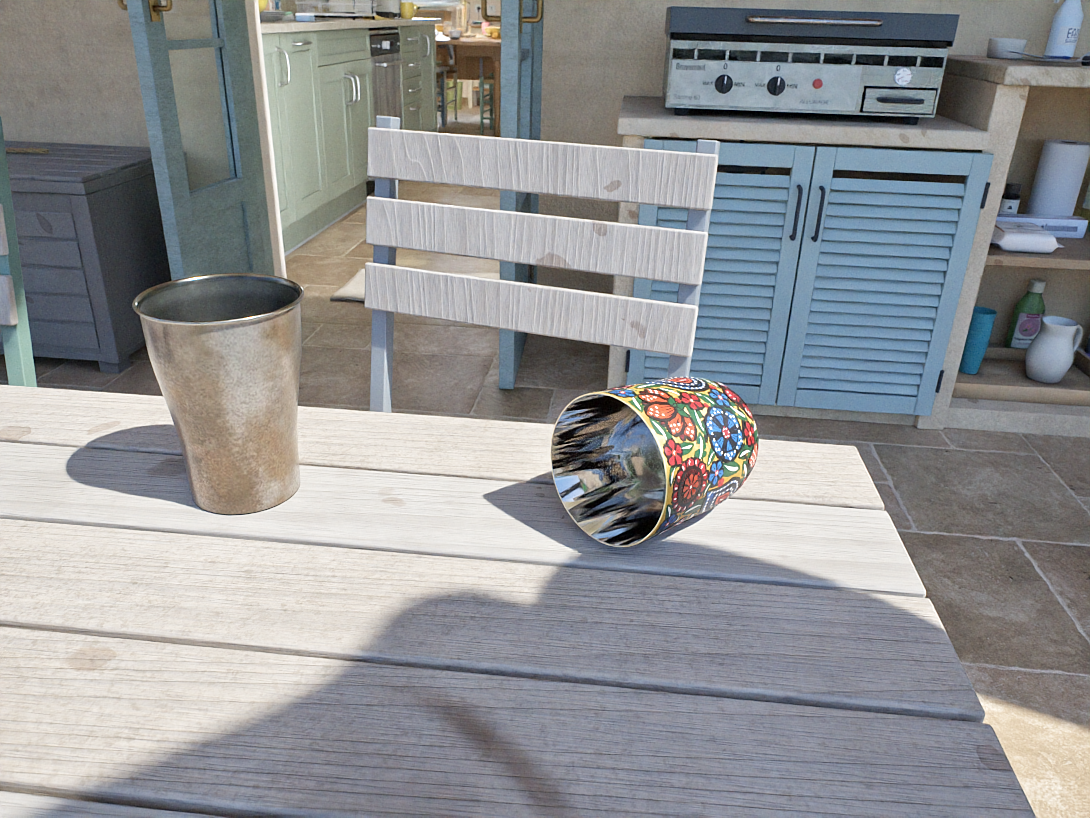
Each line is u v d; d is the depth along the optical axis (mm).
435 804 286
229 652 350
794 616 381
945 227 2028
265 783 292
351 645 356
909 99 1932
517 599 387
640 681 343
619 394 401
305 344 2711
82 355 2422
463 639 361
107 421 538
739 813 286
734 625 374
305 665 344
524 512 454
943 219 2014
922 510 1892
